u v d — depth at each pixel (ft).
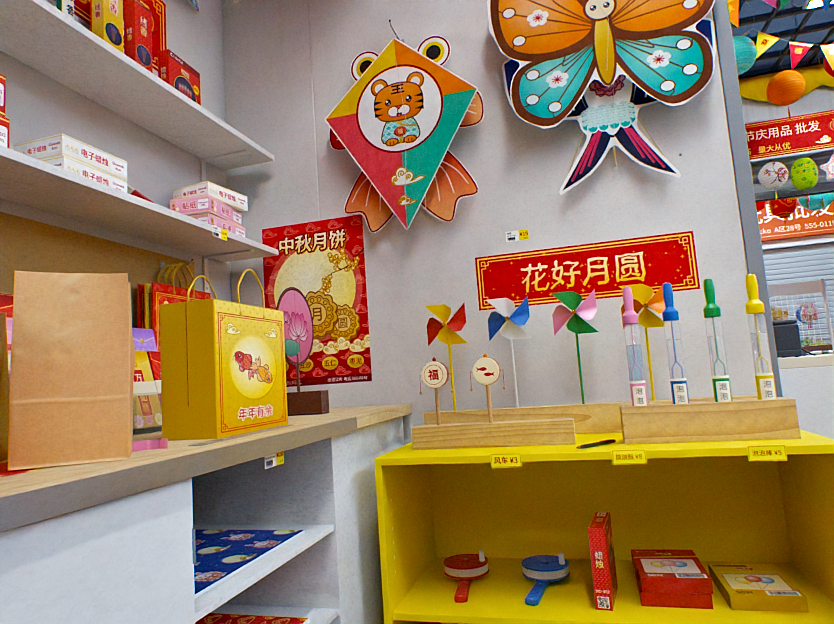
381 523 4.287
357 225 6.060
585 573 4.774
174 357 3.269
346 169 6.171
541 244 5.528
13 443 2.268
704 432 4.031
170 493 2.419
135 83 4.555
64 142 3.806
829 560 3.896
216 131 5.497
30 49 4.024
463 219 5.764
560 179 5.534
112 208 4.282
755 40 14.539
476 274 5.662
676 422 4.085
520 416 5.134
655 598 4.036
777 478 4.782
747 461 4.854
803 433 4.105
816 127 14.934
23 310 2.343
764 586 4.009
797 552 4.519
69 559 1.930
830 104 15.772
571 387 5.333
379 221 5.851
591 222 5.418
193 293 5.359
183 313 3.279
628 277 5.269
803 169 14.705
